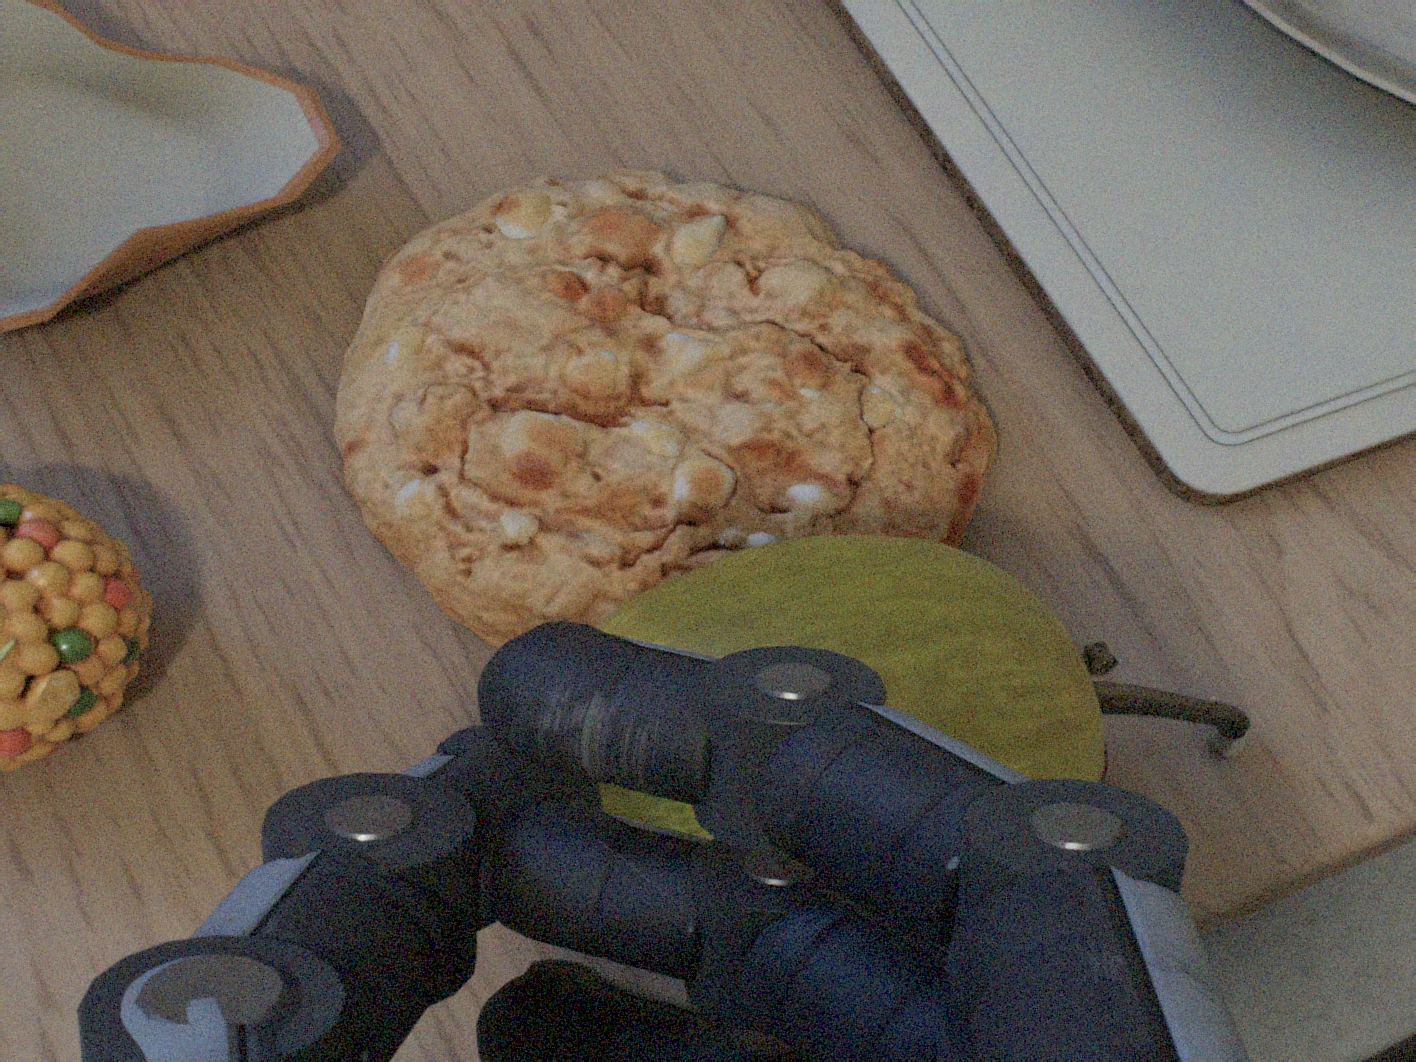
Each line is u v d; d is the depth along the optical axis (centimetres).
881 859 22.1
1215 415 40.4
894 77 42.7
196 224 38.0
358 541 38.3
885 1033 23.0
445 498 36.9
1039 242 41.5
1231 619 39.7
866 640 31.8
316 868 24.1
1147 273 41.4
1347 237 42.3
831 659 24.2
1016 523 39.9
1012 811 21.6
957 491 38.5
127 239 37.7
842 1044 23.3
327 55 42.0
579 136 42.0
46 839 35.8
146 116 40.1
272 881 24.0
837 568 32.8
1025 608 33.1
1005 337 41.3
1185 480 40.0
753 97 42.7
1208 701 37.3
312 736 36.9
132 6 41.9
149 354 39.2
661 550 36.8
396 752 37.0
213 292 39.8
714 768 23.7
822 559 33.1
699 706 23.7
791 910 24.1
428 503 36.9
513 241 38.6
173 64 39.3
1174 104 43.0
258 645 37.4
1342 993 68.8
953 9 43.2
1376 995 68.8
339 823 24.8
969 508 38.7
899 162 42.6
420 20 42.5
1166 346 40.9
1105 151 42.4
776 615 32.0
